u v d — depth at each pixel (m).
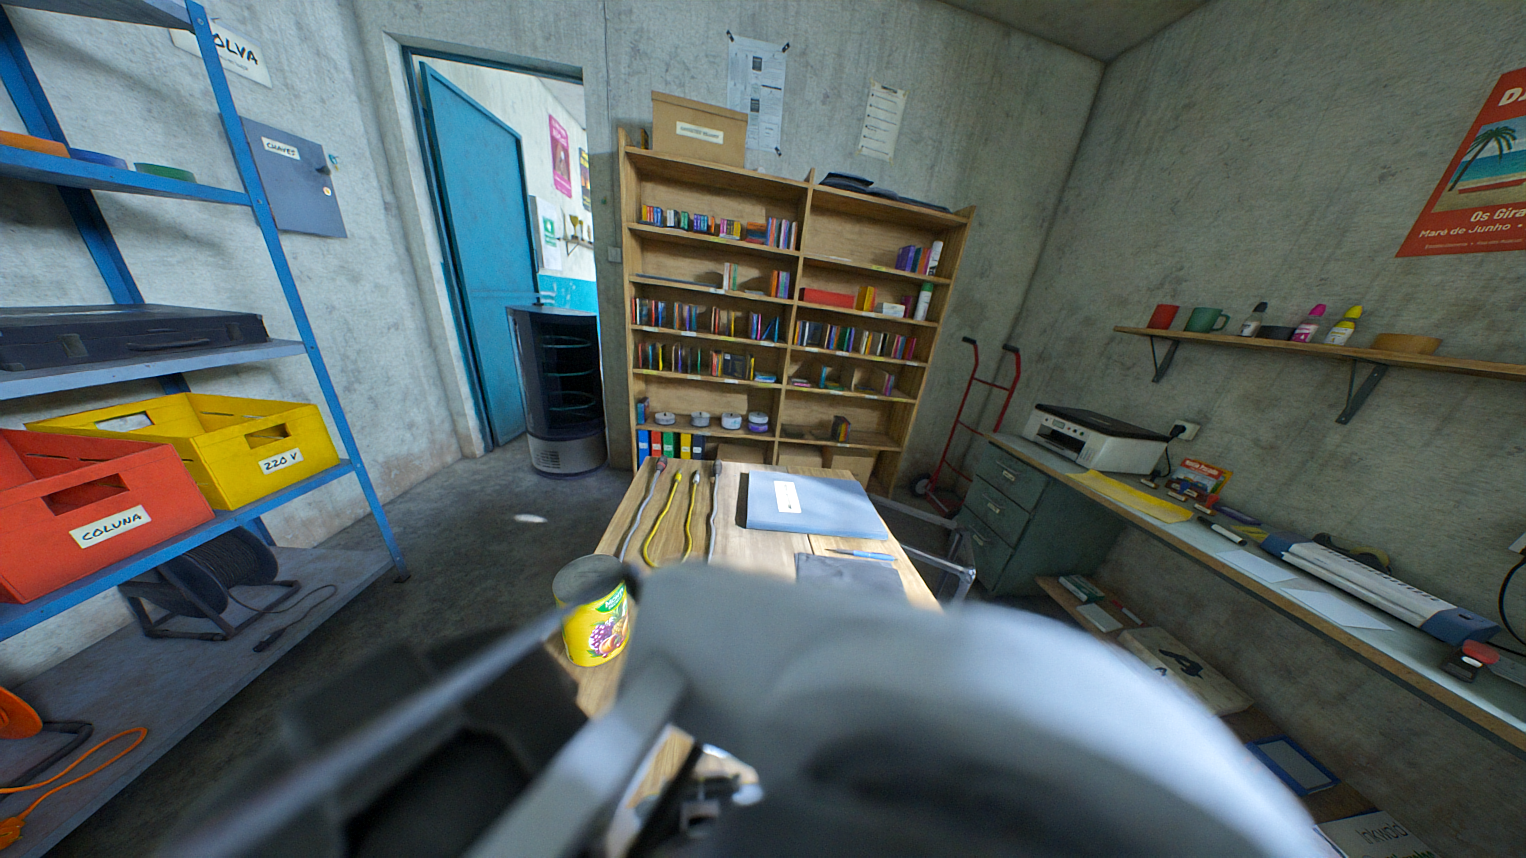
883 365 2.234
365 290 1.500
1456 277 0.768
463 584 1.316
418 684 0.052
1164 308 1.313
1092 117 1.763
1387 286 0.875
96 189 0.722
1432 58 0.797
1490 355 0.720
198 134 0.941
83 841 0.579
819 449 2.439
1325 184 0.991
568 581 0.365
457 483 1.913
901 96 1.669
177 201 0.915
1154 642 1.206
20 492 0.507
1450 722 0.730
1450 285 0.777
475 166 1.962
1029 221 1.977
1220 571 0.823
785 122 1.666
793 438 2.081
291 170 1.136
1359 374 0.920
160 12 0.603
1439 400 0.788
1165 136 1.433
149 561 0.648
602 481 2.157
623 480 2.204
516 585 1.352
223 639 0.865
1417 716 0.776
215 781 0.705
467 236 1.953
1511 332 0.695
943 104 1.702
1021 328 2.175
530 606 1.276
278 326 1.193
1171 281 1.401
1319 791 0.829
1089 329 1.743
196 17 0.643
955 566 1.090
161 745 0.661
